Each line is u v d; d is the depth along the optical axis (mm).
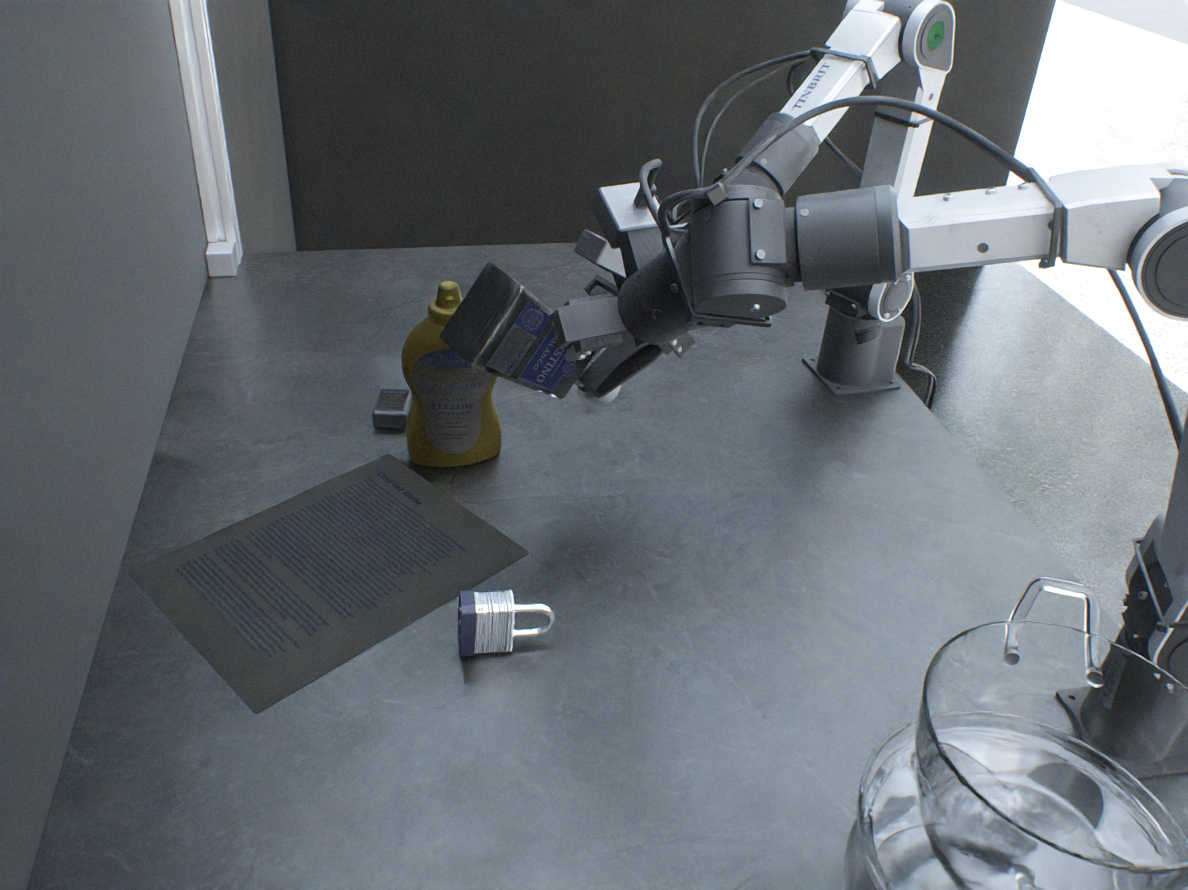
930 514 987
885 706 775
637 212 733
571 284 1400
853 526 965
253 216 2427
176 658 783
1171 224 518
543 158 3361
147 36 1091
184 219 1237
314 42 3033
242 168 2294
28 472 670
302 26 3002
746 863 655
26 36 712
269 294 1332
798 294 1406
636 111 3327
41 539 686
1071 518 2362
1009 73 3479
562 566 897
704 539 938
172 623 815
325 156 3230
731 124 3409
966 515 988
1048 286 3510
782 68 978
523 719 749
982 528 971
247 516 936
